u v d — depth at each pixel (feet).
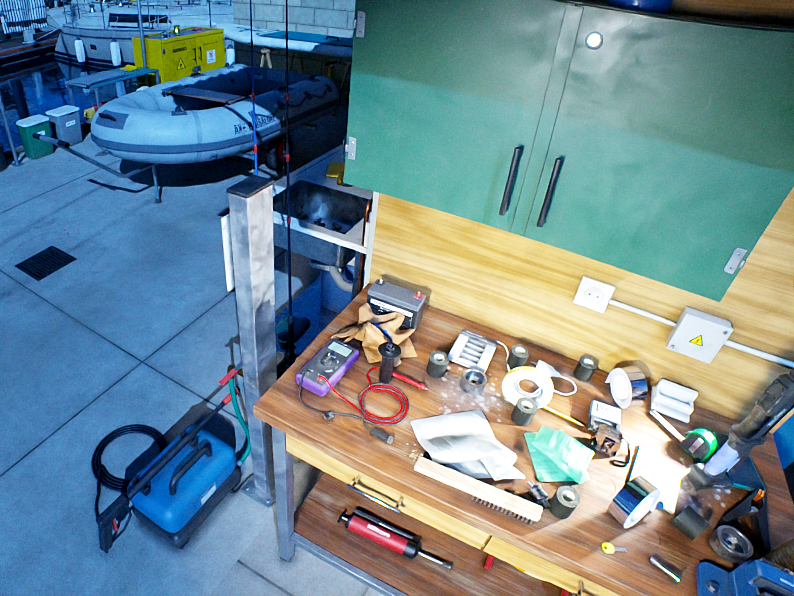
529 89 2.593
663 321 3.553
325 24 20.559
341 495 5.511
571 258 3.798
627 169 2.511
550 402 3.796
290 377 3.959
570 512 2.900
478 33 2.582
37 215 12.091
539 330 4.285
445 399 3.815
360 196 6.740
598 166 2.593
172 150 10.644
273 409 3.680
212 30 19.253
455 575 4.725
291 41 18.915
